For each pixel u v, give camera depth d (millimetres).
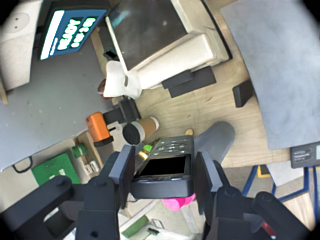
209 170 85
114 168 80
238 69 329
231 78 347
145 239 2563
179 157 115
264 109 279
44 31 303
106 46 559
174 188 83
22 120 438
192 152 124
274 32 212
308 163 241
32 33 209
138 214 1520
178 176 87
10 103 406
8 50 195
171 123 509
